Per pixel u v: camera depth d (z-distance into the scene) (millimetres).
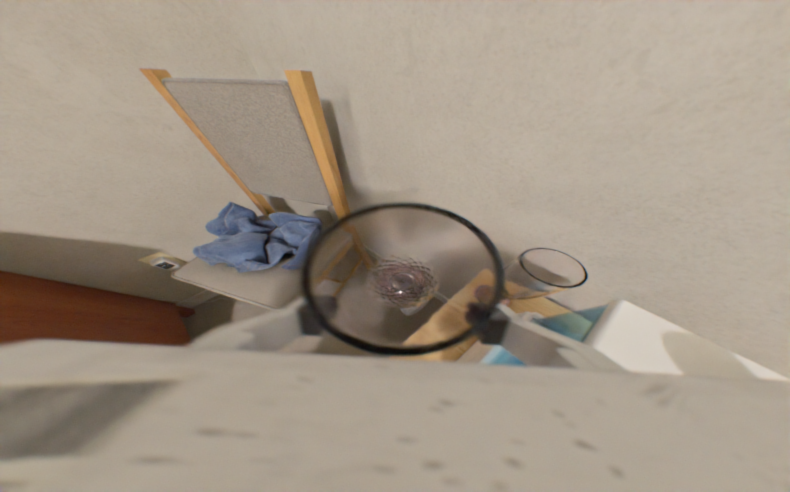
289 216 591
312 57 377
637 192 222
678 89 160
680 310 285
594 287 350
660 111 173
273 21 374
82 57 378
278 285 522
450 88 265
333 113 458
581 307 406
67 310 525
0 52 332
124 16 376
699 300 261
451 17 214
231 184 694
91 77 397
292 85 331
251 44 465
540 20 179
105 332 549
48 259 538
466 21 209
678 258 242
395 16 246
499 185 323
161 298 828
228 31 463
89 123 432
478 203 379
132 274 695
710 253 220
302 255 537
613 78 176
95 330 534
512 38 197
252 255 511
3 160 400
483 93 246
